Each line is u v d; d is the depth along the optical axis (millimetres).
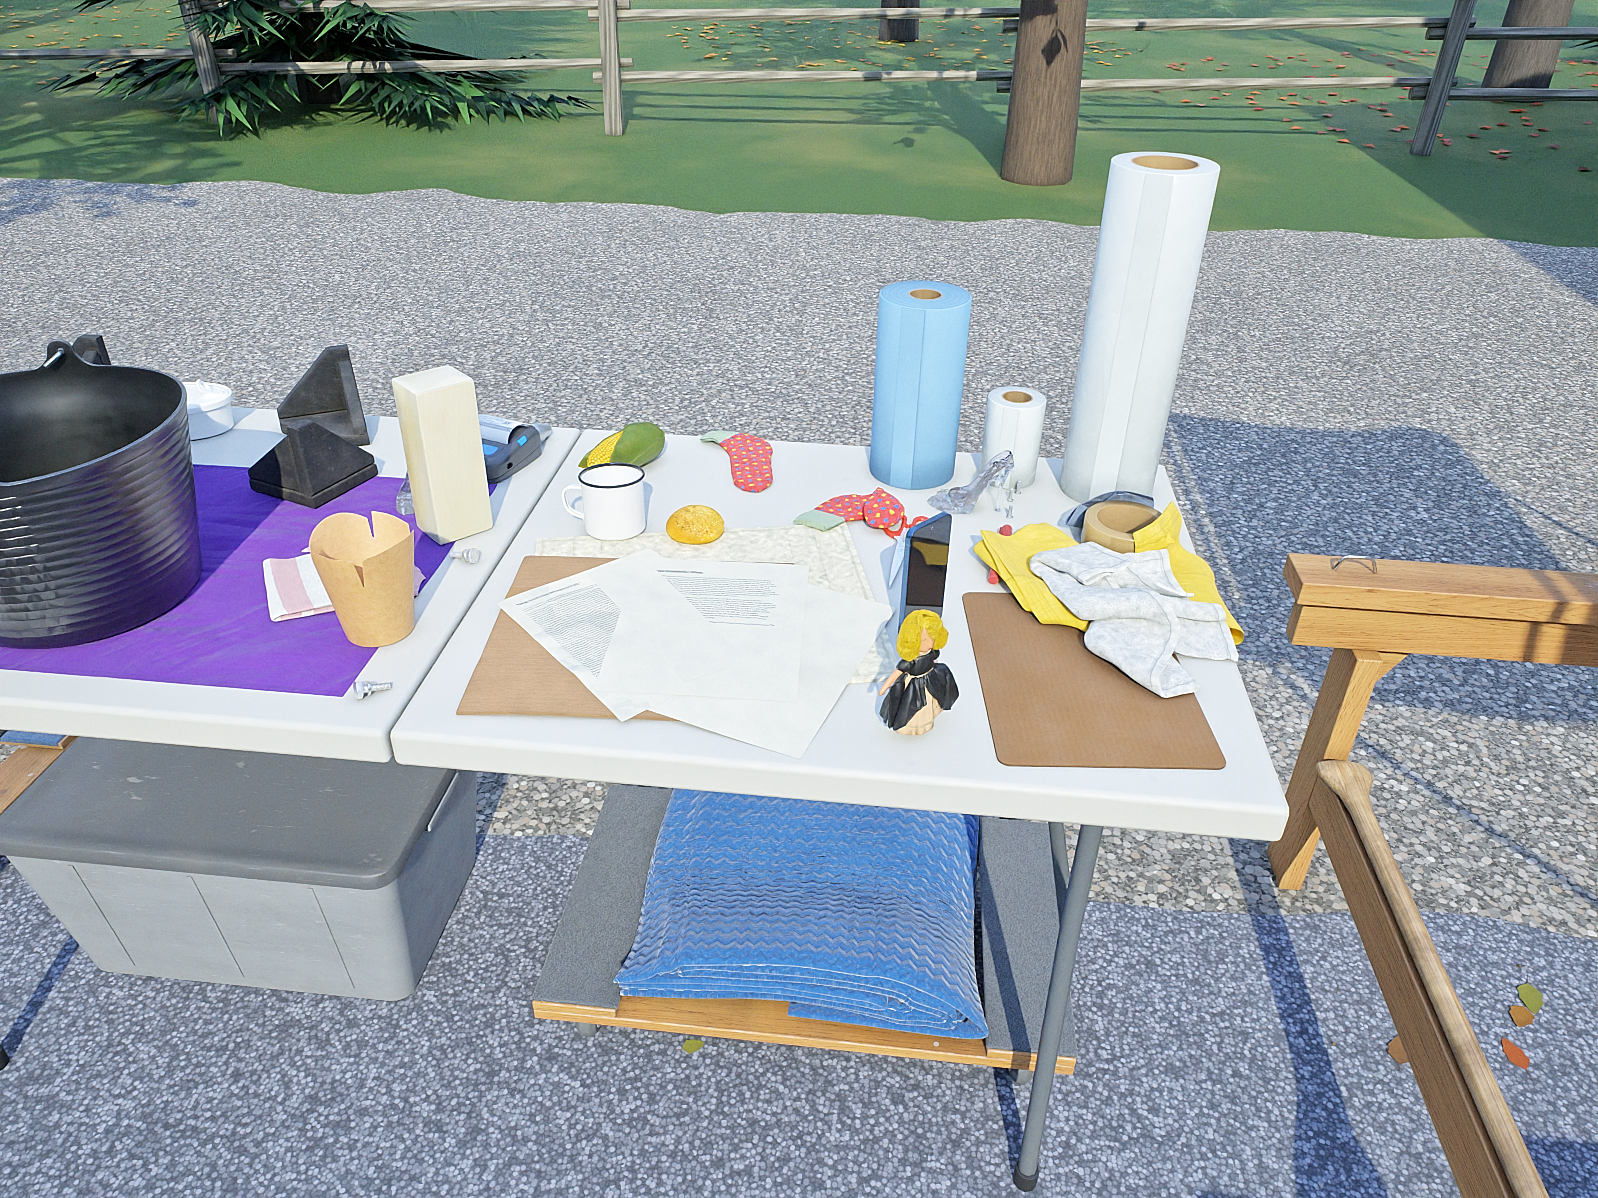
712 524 1482
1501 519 3162
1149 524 1498
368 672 1252
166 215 5566
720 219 5685
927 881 1780
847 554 1475
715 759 1142
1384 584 1671
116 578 1256
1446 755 2311
